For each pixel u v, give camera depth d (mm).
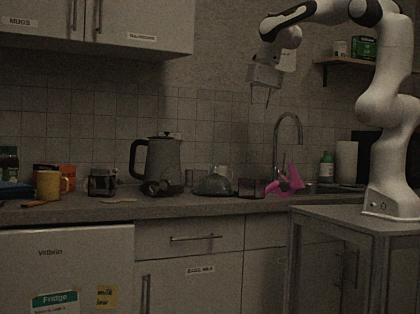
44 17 1763
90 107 2186
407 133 1602
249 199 1963
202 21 2441
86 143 2187
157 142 2044
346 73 2932
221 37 2499
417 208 1534
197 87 2449
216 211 1808
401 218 1518
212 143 2500
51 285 1531
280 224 2008
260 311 1986
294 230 1767
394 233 1371
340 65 2828
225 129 2533
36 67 2070
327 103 2861
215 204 1804
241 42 2559
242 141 2588
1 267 1455
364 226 1417
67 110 2137
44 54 2083
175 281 1789
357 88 2984
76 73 2154
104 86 2211
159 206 1696
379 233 1353
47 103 2094
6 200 1654
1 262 1454
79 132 2169
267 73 2024
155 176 2035
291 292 1779
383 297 1371
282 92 2706
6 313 1468
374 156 1623
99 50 2045
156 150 2042
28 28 1739
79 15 1824
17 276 1479
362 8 1589
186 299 1816
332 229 1552
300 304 2089
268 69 2024
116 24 1895
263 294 1988
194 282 1828
